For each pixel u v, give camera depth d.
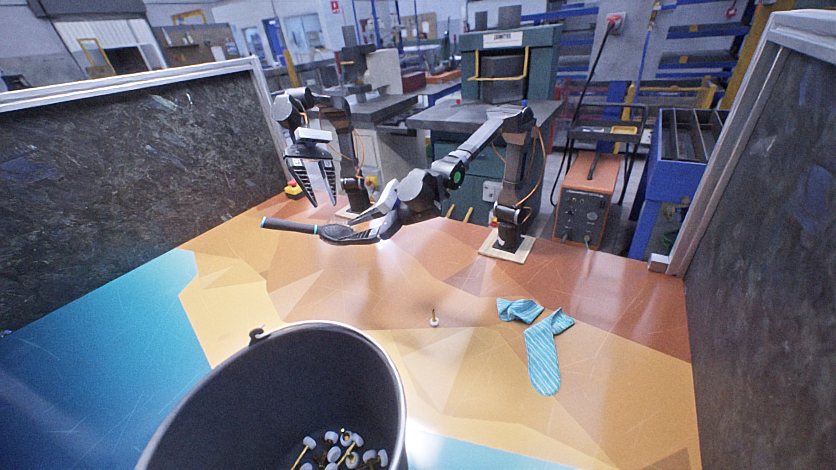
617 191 2.743
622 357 0.672
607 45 1.976
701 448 0.518
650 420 0.566
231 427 0.459
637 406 0.588
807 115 0.454
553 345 0.708
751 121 0.624
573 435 0.558
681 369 0.638
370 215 0.761
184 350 0.802
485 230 1.125
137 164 1.079
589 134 1.871
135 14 13.139
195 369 0.751
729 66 2.917
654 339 0.700
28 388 0.752
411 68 2.930
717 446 0.472
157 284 1.046
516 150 0.850
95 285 1.053
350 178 1.244
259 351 0.465
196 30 6.408
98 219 1.024
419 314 0.827
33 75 6.820
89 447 0.622
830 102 0.409
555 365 0.669
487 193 2.010
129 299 0.994
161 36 5.973
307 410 0.556
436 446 0.564
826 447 0.290
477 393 0.637
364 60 2.297
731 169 0.677
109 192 1.033
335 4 9.068
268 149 1.472
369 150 2.342
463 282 0.912
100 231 1.035
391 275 0.969
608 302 0.800
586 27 8.341
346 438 0.563
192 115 1.185
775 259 0.444
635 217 2.334
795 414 0.337
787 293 0.400
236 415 0.465
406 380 0.676
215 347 0.801
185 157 1.194
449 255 1.024
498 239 1.010
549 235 2.031
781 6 2.245
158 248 1.183
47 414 0.690
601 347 0.696
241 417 0.472
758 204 0.532
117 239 1.076
